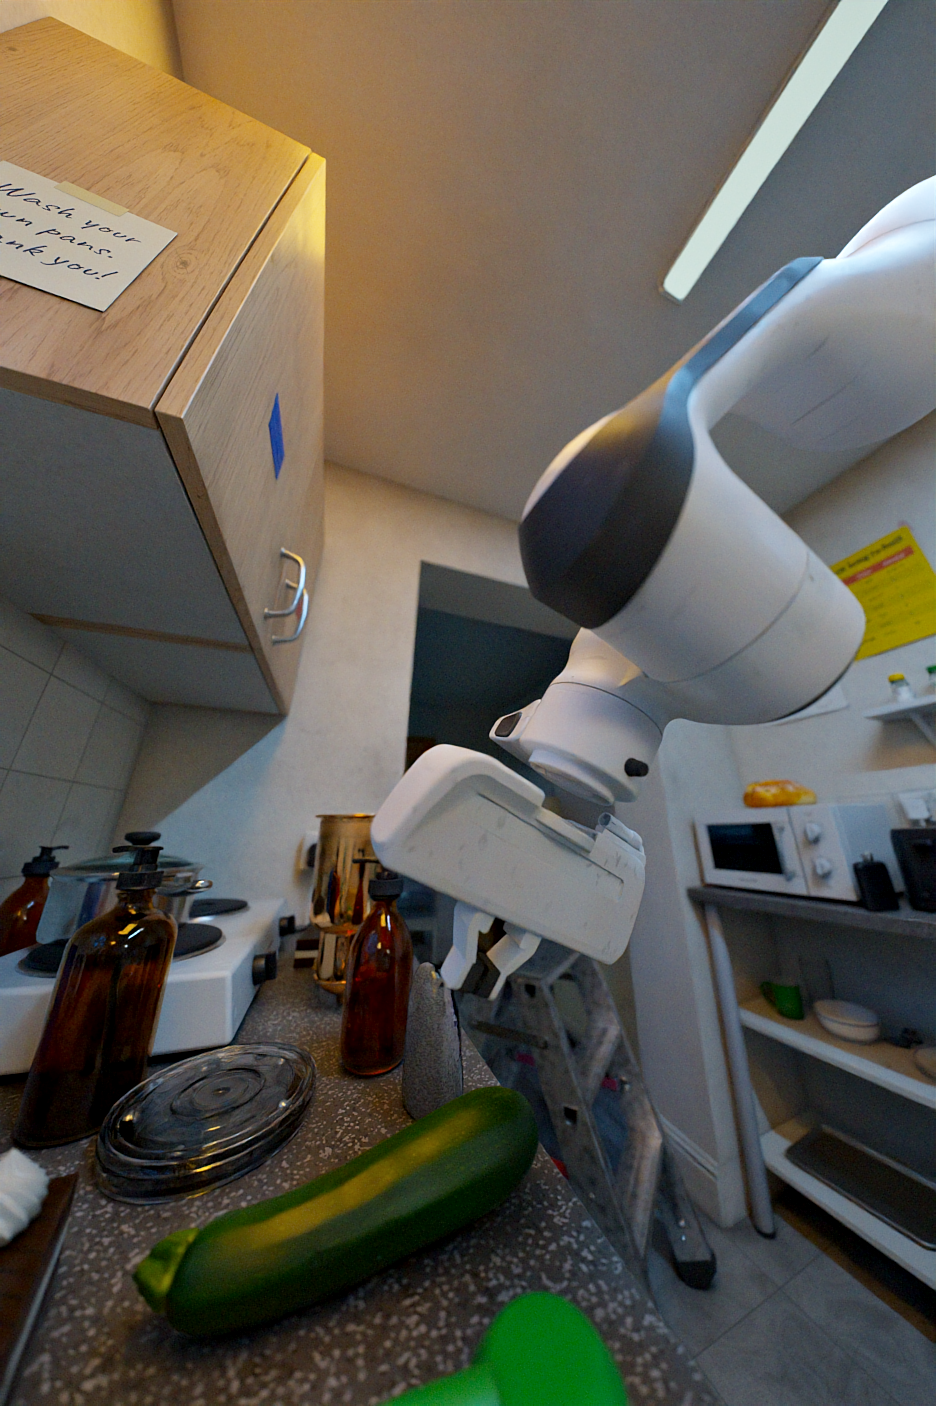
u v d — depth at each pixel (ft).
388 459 4.278
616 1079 3.370
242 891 2.645
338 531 3.995
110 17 1.383
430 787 0.592
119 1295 0.493
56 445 0.875
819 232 2.509
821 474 4.436
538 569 0.547
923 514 3.662
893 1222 2.554
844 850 3.061
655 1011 4.199
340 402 3.663
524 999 2.859
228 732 2.954
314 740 3.194
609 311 2.994
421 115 2.065
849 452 4.149
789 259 2.655
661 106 2.031
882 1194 2.824
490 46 1.847
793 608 0.486
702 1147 3.443
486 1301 0.505
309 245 1.551
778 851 3.393
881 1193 2.833
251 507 1.428
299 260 1.458
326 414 3.771
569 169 2.273
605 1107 4.674
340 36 1.804
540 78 1.946
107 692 2.215
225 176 1.208
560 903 0.727
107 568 1.319
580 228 2.534
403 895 9.628
